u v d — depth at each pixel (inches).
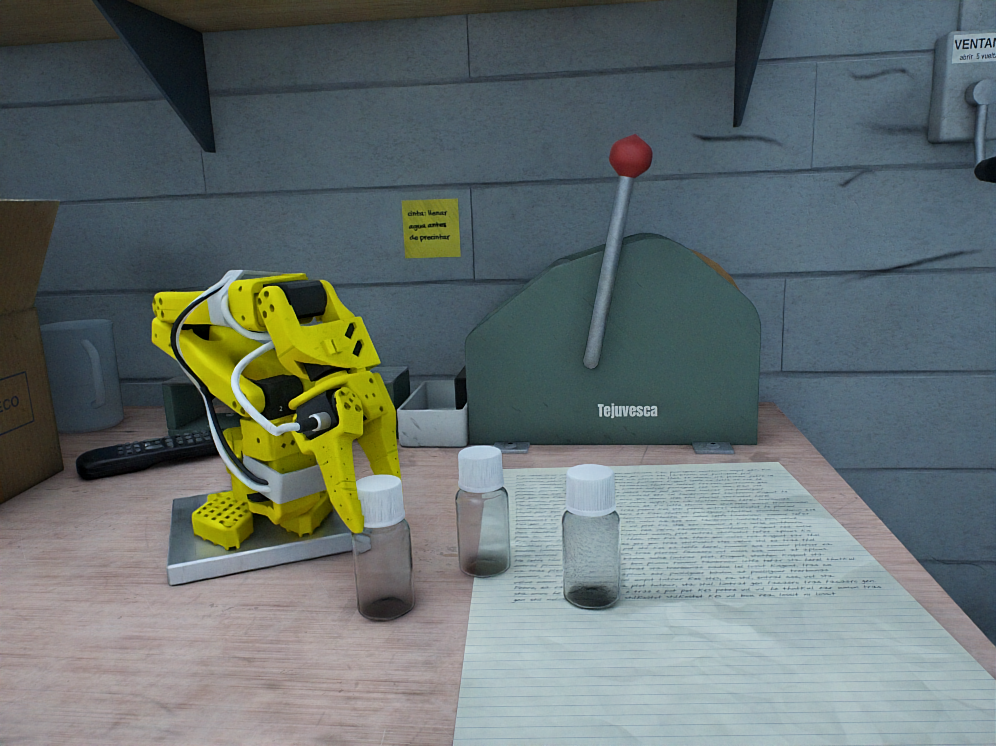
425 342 41.23
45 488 30.71
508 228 39.36
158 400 43.86
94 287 42.79
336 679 17.45
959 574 40.55
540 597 20.67
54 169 41.54
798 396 39.50
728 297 31.44
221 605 20.96
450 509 27.01
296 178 40.07
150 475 31.79
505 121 38.19
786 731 15.15
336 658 18.27
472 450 21.89
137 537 25.65
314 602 20.93
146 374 43.59
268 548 22.97
